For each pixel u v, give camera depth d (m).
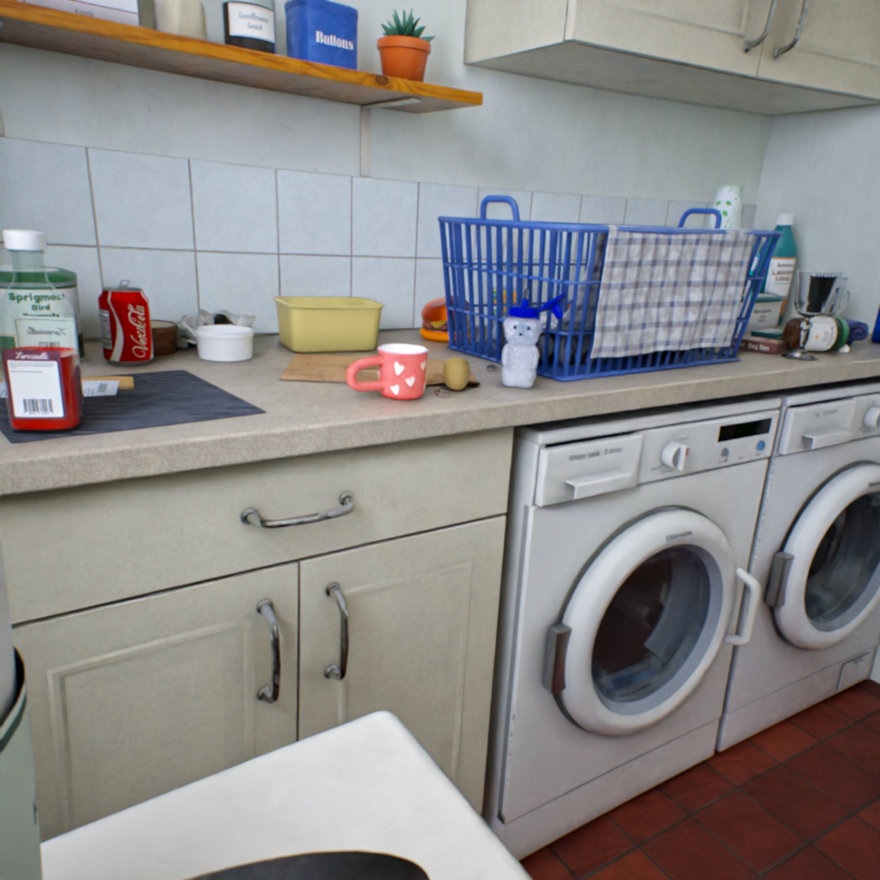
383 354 0.991
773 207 2.099
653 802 1.561
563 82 1.660
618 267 1.147
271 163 1.366
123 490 0.803
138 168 1.246
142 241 1.278
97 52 1.119
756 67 1.532
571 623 1.236
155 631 0.870
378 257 1.525
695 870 1.415
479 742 1.247
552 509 1.170
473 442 1.054
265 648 0.959
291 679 0.996
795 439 1.473
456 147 1.565
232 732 0.967
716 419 1.338
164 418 0.857
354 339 1.314
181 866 0.365
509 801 1.317
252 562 0.913
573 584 1.264
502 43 1.414
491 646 1.198
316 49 1.208
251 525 0.897
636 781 1.535
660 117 1.854
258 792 0.408
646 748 1.519
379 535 1.008
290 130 1.369
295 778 0.419
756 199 2.137
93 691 0.849
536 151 1.679
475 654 1.182
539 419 1.070
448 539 1.080
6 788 0.225
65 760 0.855
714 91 1.707
